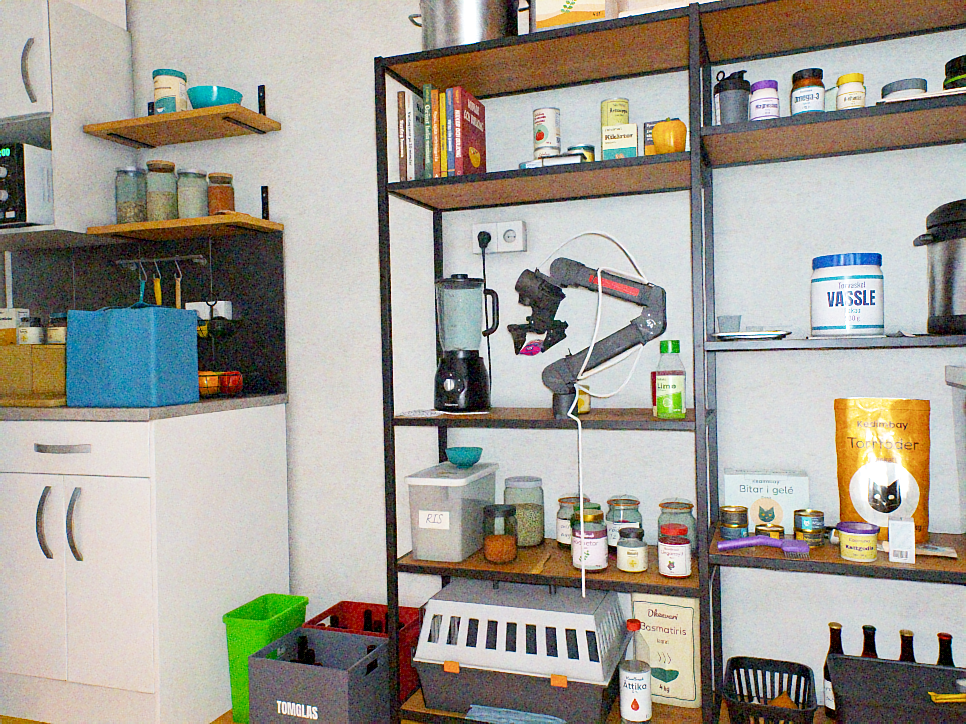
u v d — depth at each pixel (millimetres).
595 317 2252
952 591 1962
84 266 2890
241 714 2226
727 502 1999
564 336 2028
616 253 2228
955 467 1953
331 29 2529
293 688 2023
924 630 1985
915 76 1966
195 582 2185
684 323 2167
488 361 2368
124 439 2081
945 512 1963
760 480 1975
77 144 2576
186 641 2151
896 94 1858
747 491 1984
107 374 2133
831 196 2035
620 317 2228
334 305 2547
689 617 2038
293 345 2603
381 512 2503
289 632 2241
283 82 2594
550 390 2303
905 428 1880
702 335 1775
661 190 2150
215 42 2683
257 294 2636
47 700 2272
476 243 2328
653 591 1827
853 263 1697
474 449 2302
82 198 2589
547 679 1928
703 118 2103
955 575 1617
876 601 2020
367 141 2493
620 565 1939
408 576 2475
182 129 2572
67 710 2247
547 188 2105
